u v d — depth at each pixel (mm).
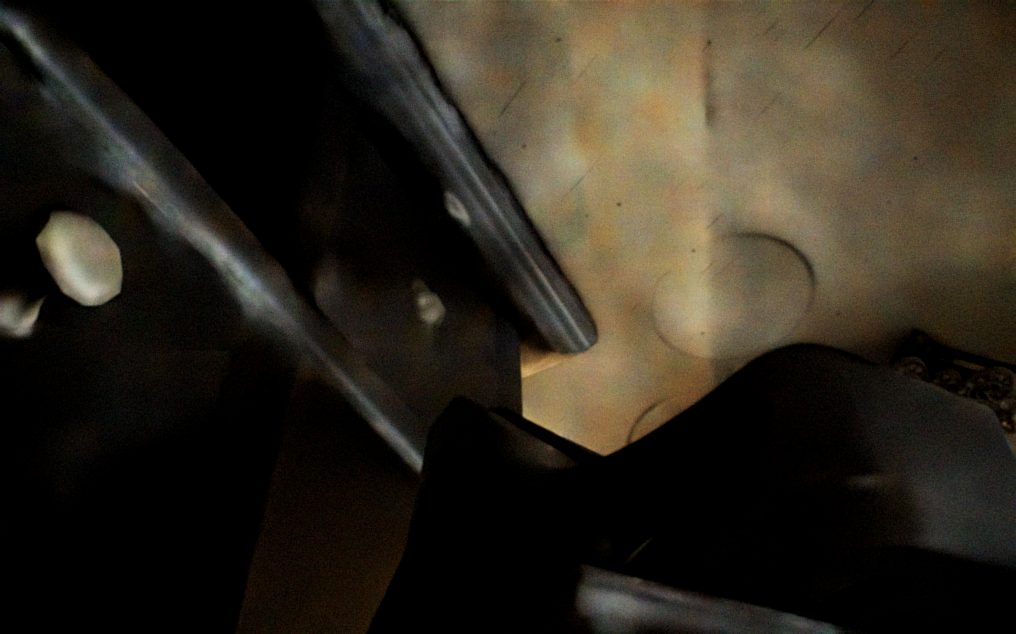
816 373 64
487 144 293
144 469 139
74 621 119
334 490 216
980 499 63
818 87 283
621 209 310
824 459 59
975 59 278
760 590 59
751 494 63
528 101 284
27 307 124
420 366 240
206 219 172
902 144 296
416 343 243
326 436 204
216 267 175
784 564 58
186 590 137
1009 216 314
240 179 231
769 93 284
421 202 281
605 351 350
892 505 56
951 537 56
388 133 266
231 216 179
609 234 316
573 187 304
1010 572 57
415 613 150
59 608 117
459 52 274
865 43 274
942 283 332
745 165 300
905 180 304
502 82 280
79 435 131
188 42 248
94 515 128
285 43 248
